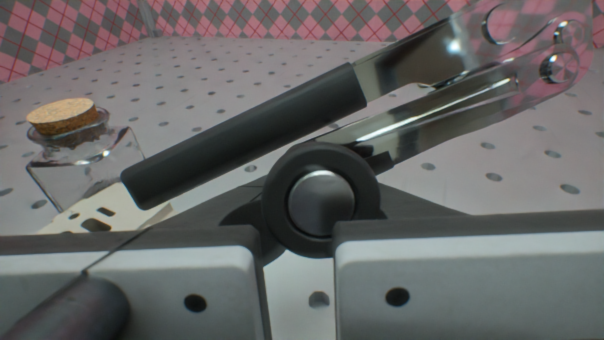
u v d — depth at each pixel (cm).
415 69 11.7
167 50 68.2
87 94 48.1
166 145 32.5
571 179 23.8
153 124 37.0
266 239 8.8
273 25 68.8
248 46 66.3
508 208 21.7
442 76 11.8
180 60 60.5
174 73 53.6
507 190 23.3
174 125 36.4
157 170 11.8
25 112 43.0
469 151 27.9
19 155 32.9
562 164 25.4
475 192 23.3
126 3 74.6
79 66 61.8
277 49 62.5
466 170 25.6
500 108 10.1
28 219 24.2
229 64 55.9
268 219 5.0
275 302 17.0
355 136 10.0
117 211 17.0
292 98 11.6
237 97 43.1
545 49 9.8
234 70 52.7
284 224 5.0
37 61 59.6
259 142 11.8
